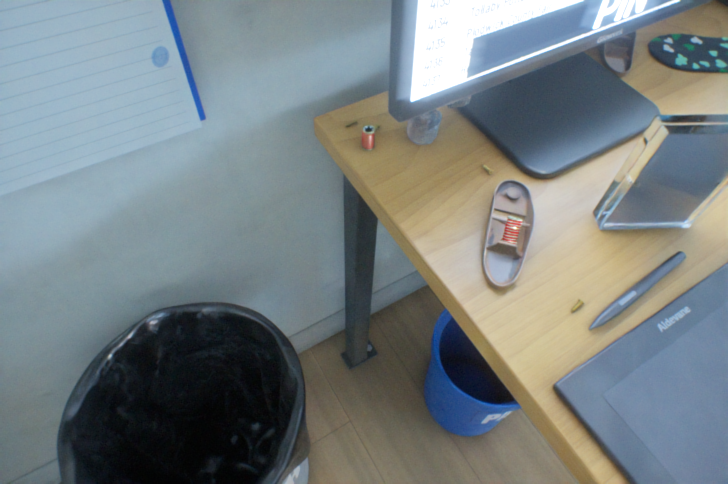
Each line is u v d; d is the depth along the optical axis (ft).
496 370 1.450
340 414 3.673
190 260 2.420
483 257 1.562
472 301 1.499
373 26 1.980
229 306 2.328
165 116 1.671
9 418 2.556
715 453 1.239
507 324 1.458
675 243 1.665
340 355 3.944
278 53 1.832
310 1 1.747
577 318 1.481
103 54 1.416
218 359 2.711
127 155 1.800
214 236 2.387
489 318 1.467
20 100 1.386
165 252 2.283
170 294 2.530
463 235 1.645
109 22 1.363
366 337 3.566
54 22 1.292
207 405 2.897
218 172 2.100
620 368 1.362
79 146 1.582
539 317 1.477
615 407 1.296
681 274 1.591
